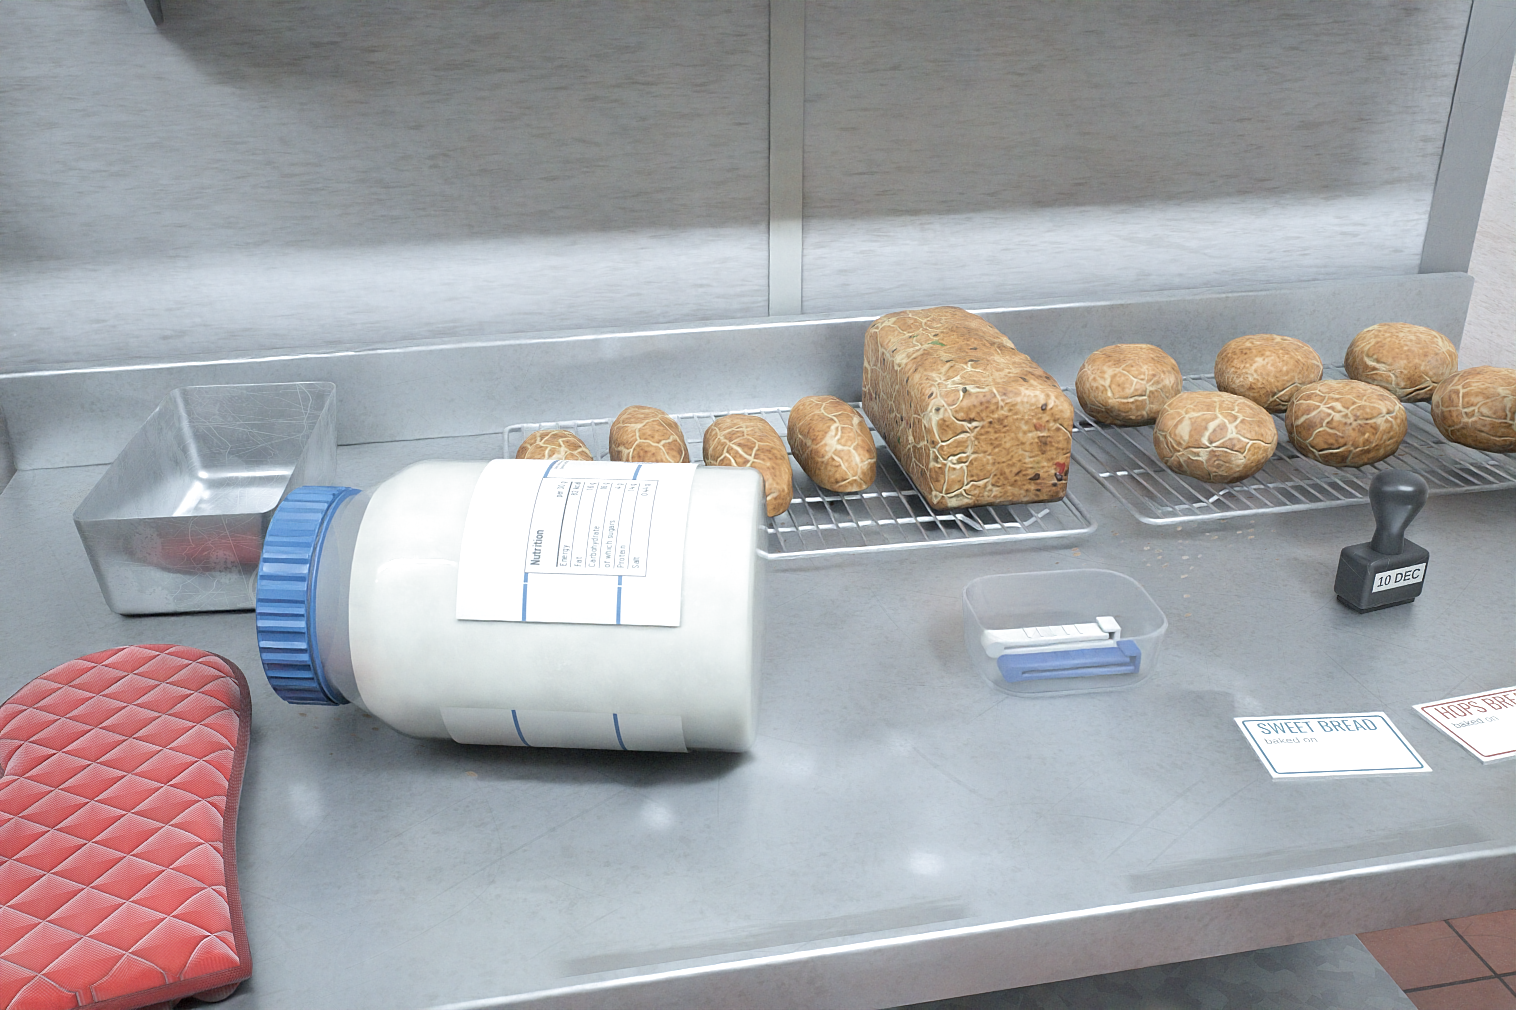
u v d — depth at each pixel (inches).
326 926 24.89
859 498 41.14
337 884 25.90
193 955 22.88
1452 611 34.96
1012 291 48.92
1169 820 27.51
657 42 43.08
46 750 27.93
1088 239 48.68
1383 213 50.57
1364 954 59.23
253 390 41.62
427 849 26.79
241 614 35.04
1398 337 45.61
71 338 43.24
